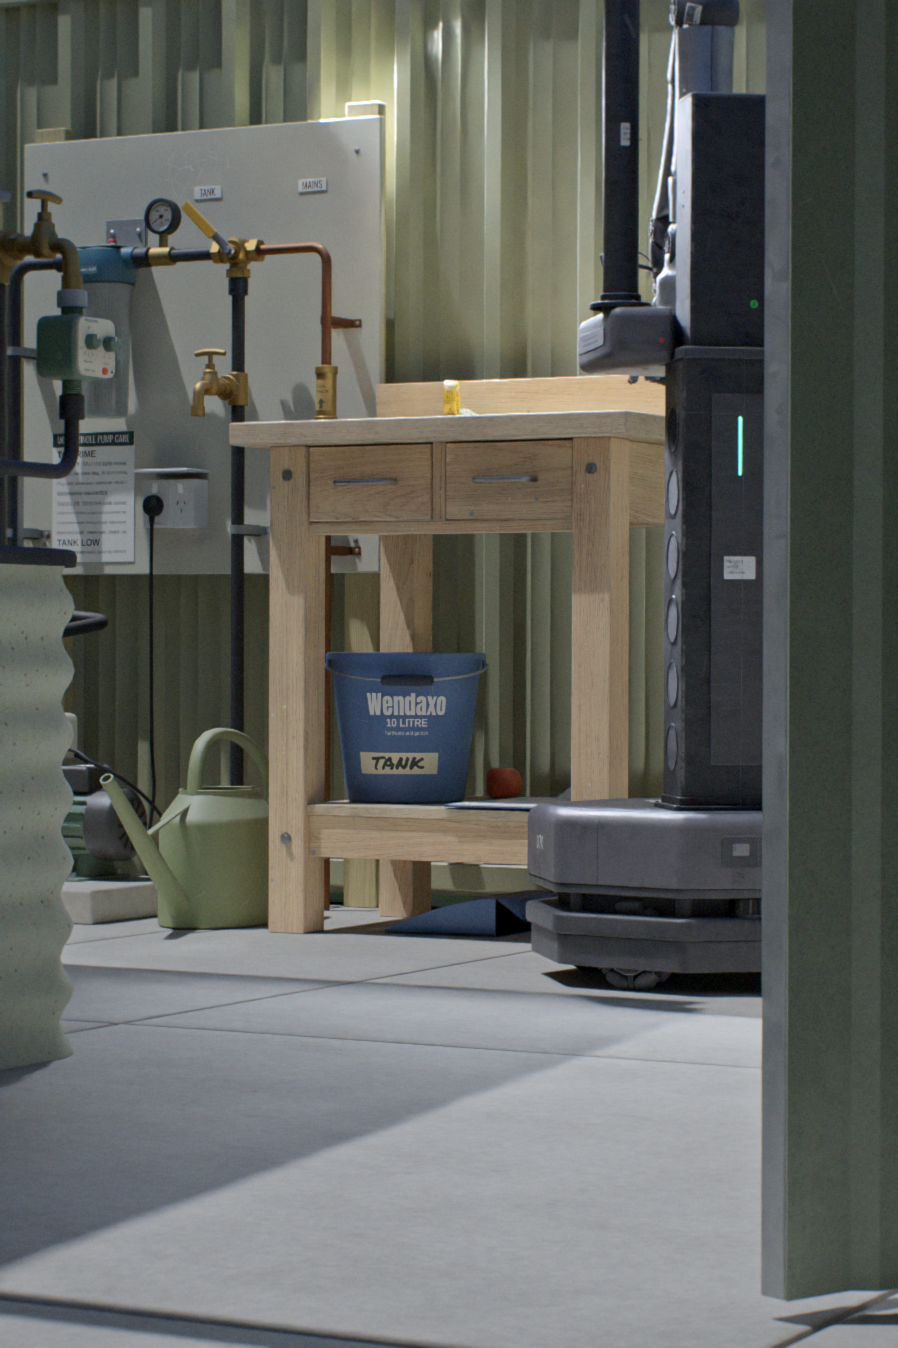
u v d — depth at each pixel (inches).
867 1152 95.56
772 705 94.40
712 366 184.91
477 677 222.76
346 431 215.04
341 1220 110.69
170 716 252.42
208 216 246.43
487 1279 100.54
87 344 159.74
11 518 250.89
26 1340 91.66
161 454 248.51
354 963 199.46
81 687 256.07
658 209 199.14
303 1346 90.93
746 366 185.24
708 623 184.99
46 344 160.16
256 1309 95.94
